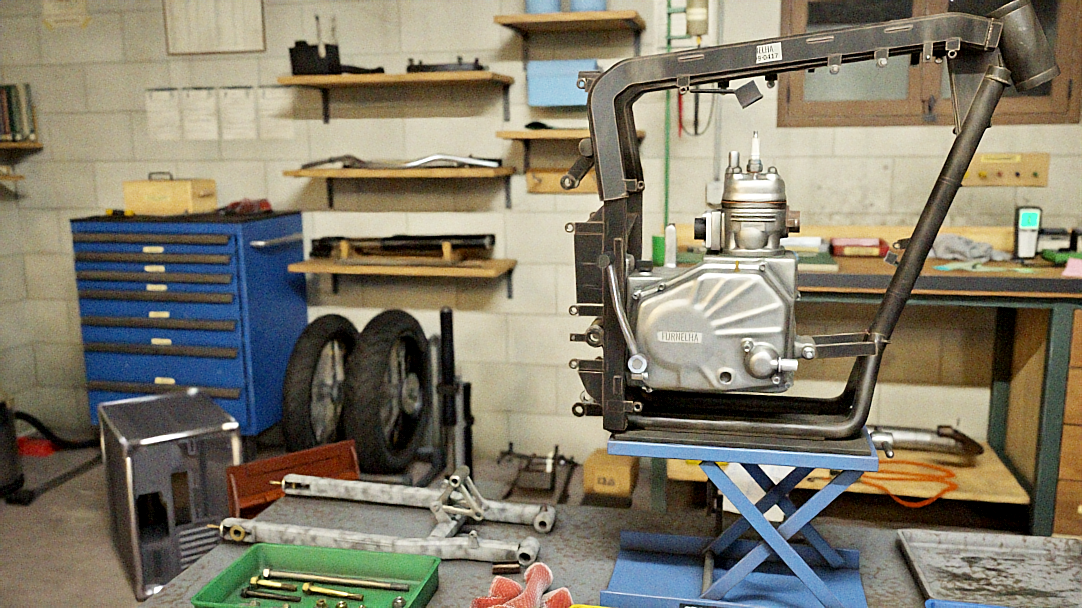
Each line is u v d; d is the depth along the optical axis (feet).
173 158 12.310
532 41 10.975
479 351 11.842
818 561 4.987
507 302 11.638
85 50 12.309
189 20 11.884
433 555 5.110
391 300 11.984
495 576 4.953
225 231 10.553
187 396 9.462
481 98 11.237
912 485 9.255
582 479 11.303
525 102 11.126
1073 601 4.605
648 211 11.036
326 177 11.846
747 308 4.089
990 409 10.446
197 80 12.027
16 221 12.981
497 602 4.438
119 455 8.288
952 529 9.752
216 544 8.632
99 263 10.956
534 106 11.111
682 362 4.185
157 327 10.939
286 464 7.202
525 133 10.134
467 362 11.906
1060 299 8.361
